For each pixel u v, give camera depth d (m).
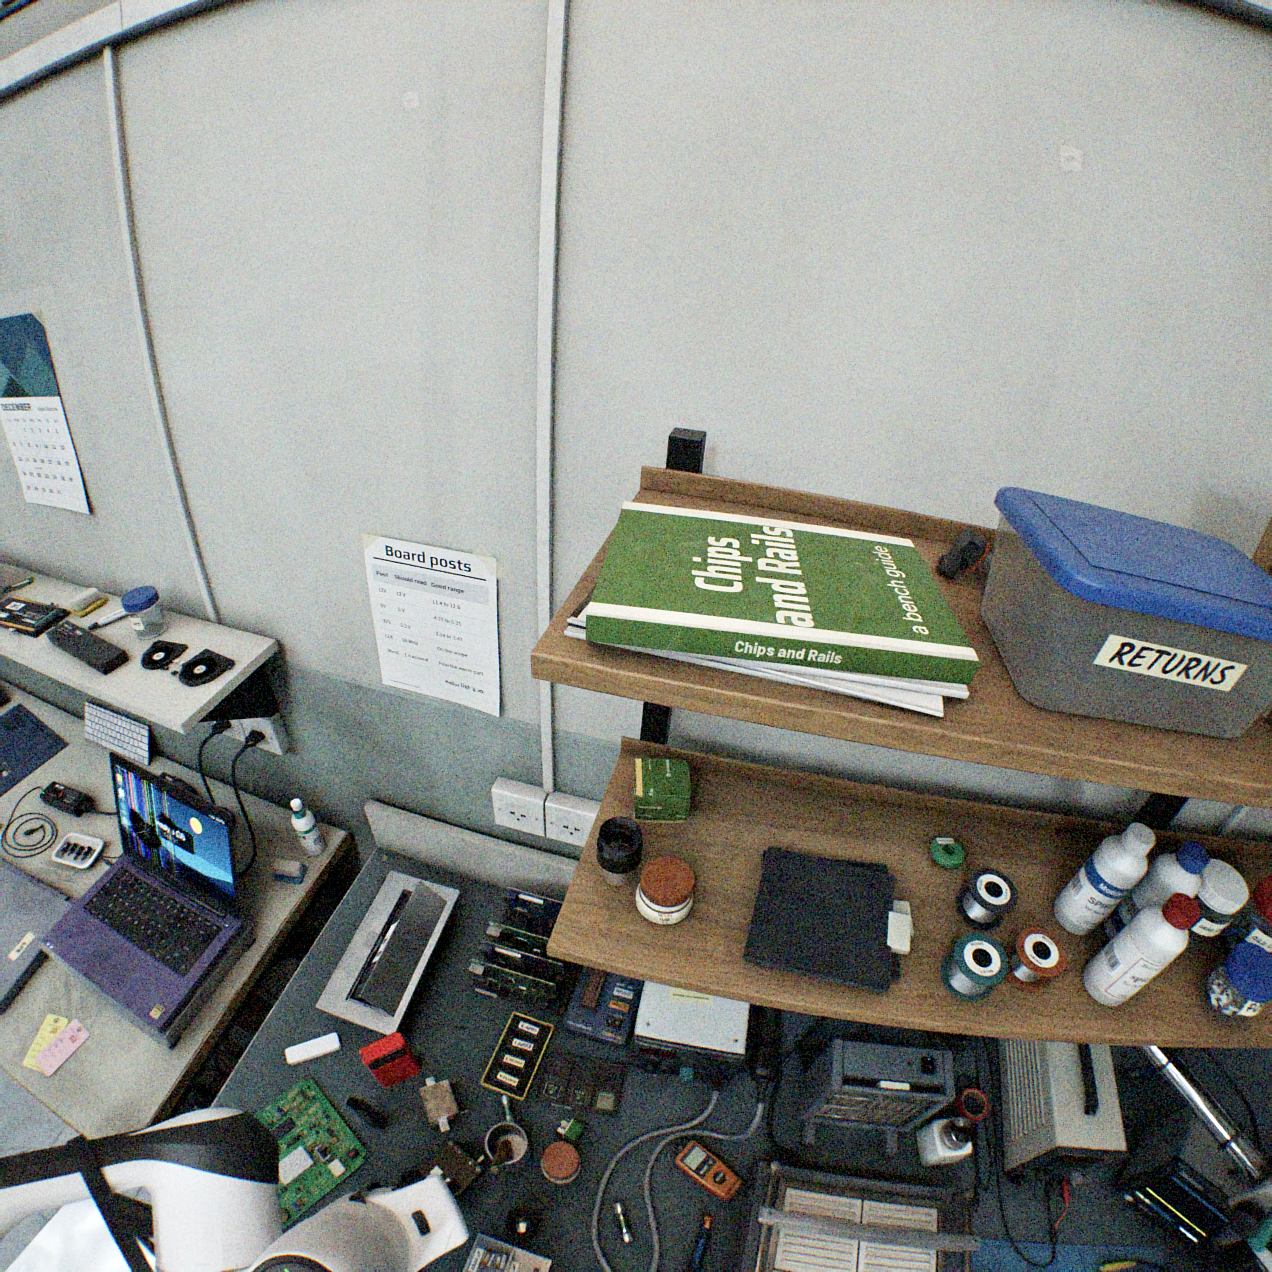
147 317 0.659
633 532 0.404
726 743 0.792
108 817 1.066
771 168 0.452
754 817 0.649
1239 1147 0.388
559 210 0.510
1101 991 0.445
